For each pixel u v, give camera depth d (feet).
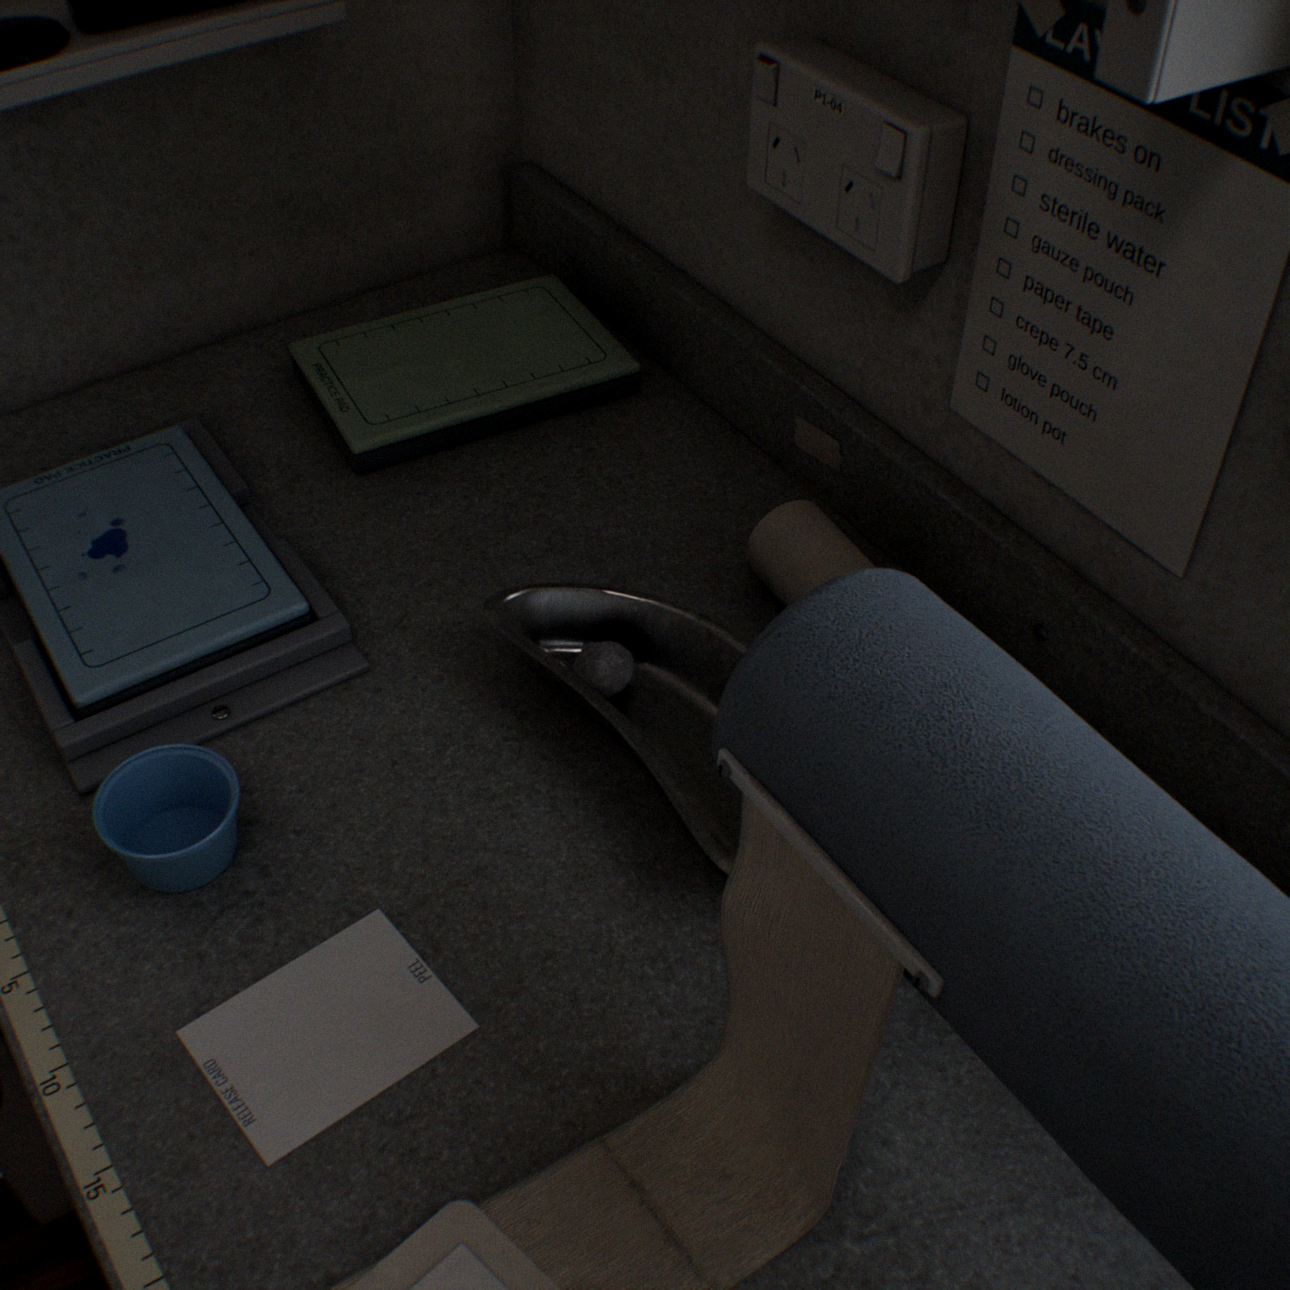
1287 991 1.080
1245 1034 1.066
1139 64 1.407
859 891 1.316
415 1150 1.713
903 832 1.269
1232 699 1.989
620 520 2.563
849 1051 1.445
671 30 2.520
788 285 2.534
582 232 2.964
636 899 1.983
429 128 3.030
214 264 2.937
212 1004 1.853
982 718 1.286
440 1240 1.619
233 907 1.963
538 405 2.742
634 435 2.744
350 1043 1.814
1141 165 1.769
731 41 2.389
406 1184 1.681
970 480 2.322
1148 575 2.060
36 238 2.679
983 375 2.185
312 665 2.276
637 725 2.203
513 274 3.172
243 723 2.199
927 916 1.249
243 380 2.872
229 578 2.312
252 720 2.207
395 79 2.913
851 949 1.361
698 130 2.575
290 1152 1.707
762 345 2.613
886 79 2.087
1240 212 1.670
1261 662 1.934
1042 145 1.897
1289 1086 1.036
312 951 1.912
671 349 2.847
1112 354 1.943
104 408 2.805
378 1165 1.698
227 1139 1.717
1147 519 2.008
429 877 2.006
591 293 3.035
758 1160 1.690
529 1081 1.783
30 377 2.846
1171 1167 1.077
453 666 2.300
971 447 2.288
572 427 2.761
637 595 2.247
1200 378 1.827
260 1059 1.794
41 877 1.992
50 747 2.167
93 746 2.130
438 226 3.196
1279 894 1.183
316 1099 1.756
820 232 2.220
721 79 2.456
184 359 2.929
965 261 2.130
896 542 2.461
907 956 1.270
